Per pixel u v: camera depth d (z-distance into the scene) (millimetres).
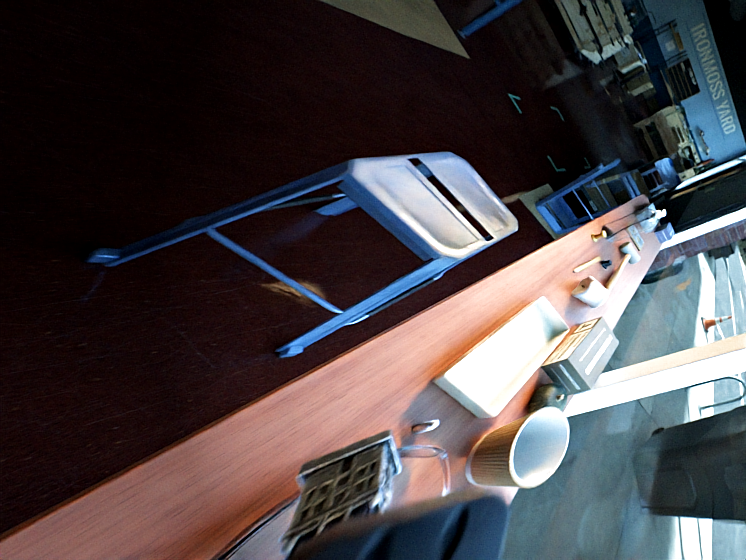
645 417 2423
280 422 245
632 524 1848
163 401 616
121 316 604
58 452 516
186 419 632
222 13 887
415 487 311
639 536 1872
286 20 1029
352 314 749
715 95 7834
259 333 758
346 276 955
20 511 479
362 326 951
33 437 503
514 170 1903
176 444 203
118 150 660
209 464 211
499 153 1823
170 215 694
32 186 566
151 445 590
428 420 341
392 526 68
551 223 2035
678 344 3791
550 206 2128
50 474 506
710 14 6980
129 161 668
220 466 215
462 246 725
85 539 170
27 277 538
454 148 1519
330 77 1098
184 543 194
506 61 2228
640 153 5264
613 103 4669
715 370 573
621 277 946
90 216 608
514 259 1653
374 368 312
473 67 1859
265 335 766
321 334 779
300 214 902
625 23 3651
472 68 1847
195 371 660
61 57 634
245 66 895
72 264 577
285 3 1043
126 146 671
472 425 384
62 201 587
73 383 544
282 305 809
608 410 1998
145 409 596
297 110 977
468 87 1759
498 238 836
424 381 350
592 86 3962
